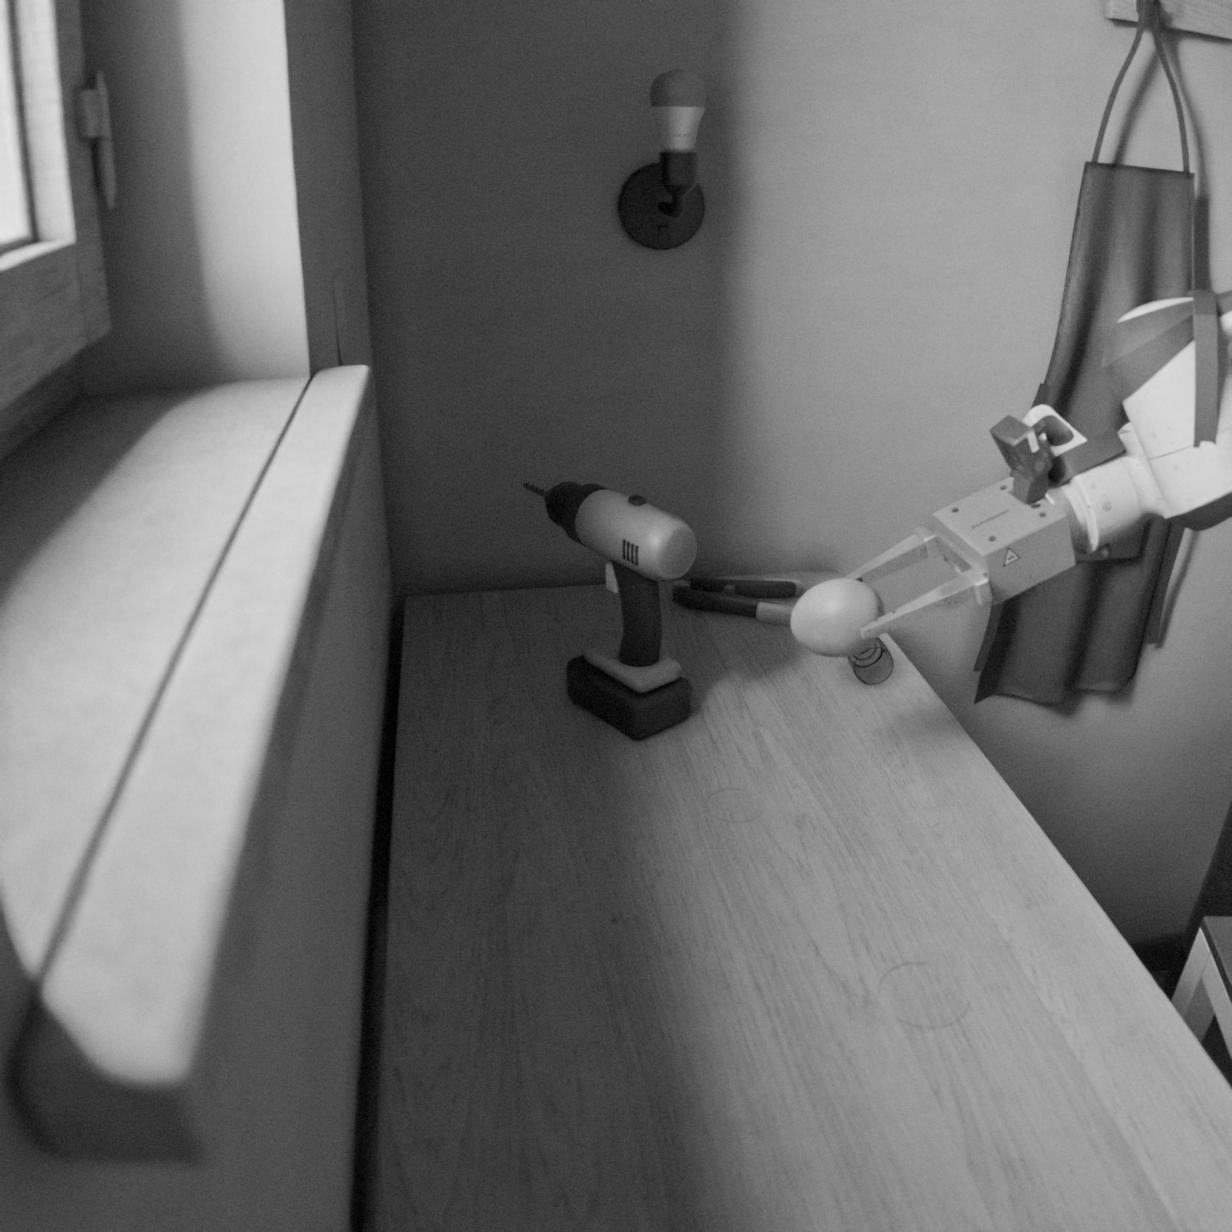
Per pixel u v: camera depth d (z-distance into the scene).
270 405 0.636
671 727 1.059
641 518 0.966
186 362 0.688
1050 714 1.591
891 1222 0.555
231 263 0.665
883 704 1.091
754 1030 0.701
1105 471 0.845
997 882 0.830
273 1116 0.418
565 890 0.839
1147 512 0.853
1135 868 1.768
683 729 1.055
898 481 1.394
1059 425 0.873
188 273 0.664
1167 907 1.828
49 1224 0.192
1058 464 0.858
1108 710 1.605
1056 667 1.495
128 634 0.358
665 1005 0.725
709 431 1.333
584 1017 0.716
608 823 0.919
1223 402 0.749
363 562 1.003
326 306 0.808
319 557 0.430
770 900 0.823
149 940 0.222
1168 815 1.725
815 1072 0.664
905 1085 0.649
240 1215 0.342
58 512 0.473
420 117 1.135
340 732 0.757
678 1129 0.627
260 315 0.682
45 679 0.329
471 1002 0.729
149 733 0.303
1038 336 1.332
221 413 0.623
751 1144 0.614
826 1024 0.703
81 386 0.674
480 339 1.250
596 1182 0.591
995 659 1.505
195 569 0.409
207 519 0.459
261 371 0.698
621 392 1.299
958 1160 0.591
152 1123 0.190
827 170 1.214
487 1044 0.693
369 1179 0.669
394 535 1.338
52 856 0.247
